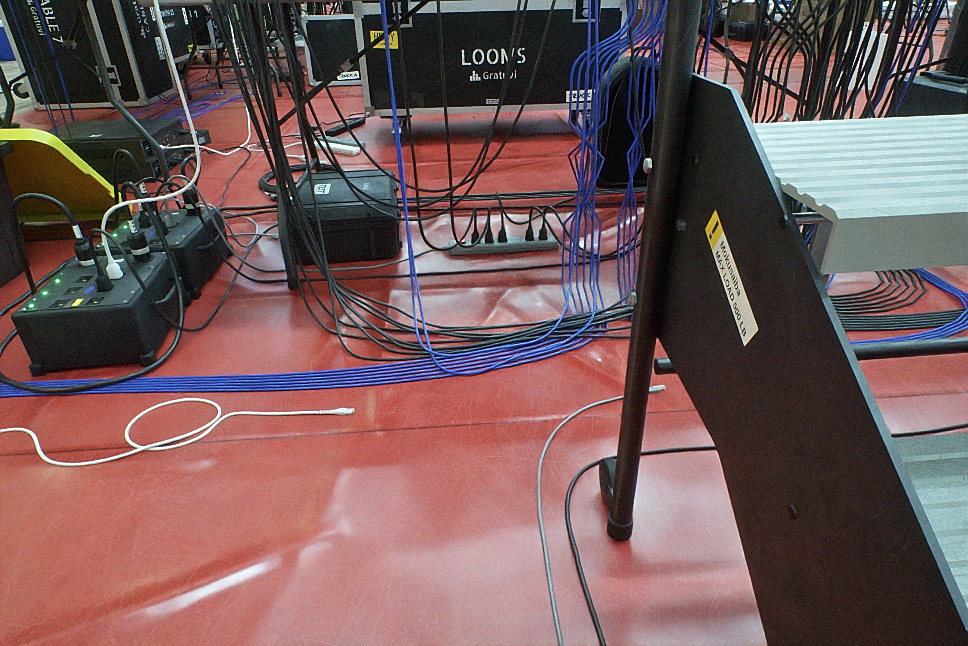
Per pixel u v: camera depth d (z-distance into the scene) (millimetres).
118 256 1514
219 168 2734
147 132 2409
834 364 417
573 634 795
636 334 750
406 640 792
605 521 954
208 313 1568
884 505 377
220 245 1809
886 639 383
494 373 1309
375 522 963
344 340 1439
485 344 1391
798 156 530
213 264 1753
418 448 1109
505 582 864
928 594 346
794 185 462
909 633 363
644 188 2344
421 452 1100
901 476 363
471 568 885
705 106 586
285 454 1103
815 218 660
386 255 1822
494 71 2854
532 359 1340
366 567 891
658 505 980
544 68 2859
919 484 472
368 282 1703
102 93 3995
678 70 596
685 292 663
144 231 1659
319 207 1744
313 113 1370
